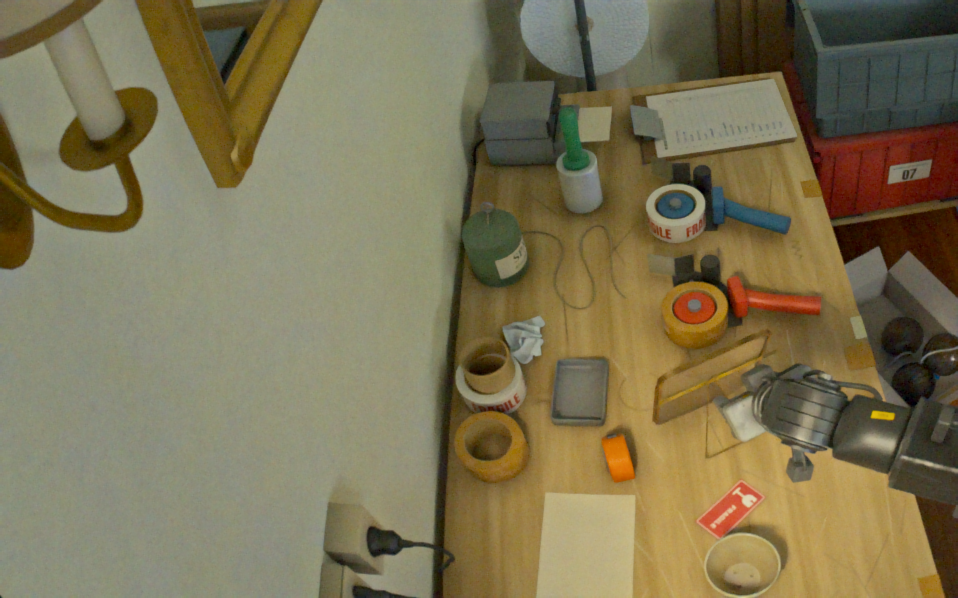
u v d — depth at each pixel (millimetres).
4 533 230
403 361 1055
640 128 1728
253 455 569
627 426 1155
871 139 2198
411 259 1189
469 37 1858
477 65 1920
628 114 1808
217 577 436
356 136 1023
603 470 1087
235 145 613
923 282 2122
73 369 358
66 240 386
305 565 589
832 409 722
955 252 2367
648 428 1151
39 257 352
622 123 1783
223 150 602
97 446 356
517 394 1172
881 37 2487
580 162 1500
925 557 927
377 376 938
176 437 457
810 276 1400
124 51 494
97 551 309
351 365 860
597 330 1318
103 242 430
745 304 1310
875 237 2448
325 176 892
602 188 1614
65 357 353
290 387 684
